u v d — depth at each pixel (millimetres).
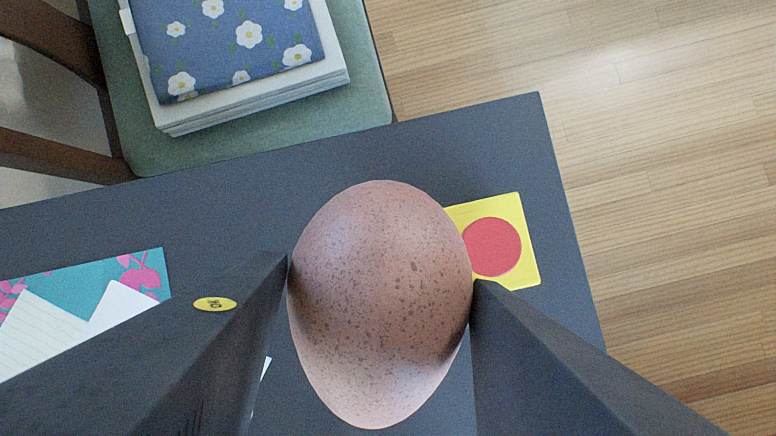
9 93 709
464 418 347
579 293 354
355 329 110
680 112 1087
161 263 357
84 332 351
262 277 99
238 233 359
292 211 360
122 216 361
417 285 111
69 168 525
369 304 109
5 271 358
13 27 508
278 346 352
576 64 1098
